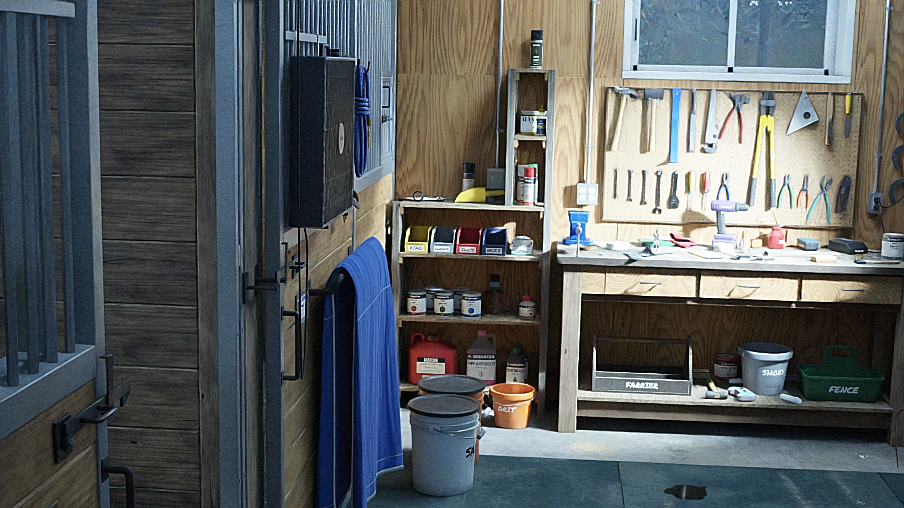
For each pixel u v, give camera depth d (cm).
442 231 643.2
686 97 620.9
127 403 348.1
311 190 361.3
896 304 575.4
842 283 574.1
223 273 331.0
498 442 580.8
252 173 343.4
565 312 588.8
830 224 623.9
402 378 649.9
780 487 524.3
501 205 615.3
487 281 647.9
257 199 351.8
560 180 636.0
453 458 503.6
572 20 622.7
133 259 341.2
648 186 629.7
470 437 507.2
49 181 195.1
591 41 620.7
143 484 351.5
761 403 588.2
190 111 333.4
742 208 608.6
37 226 203.1
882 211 622.9
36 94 200.4
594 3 617.4
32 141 200.9
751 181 622.1
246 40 331.7
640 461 556.3
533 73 628.7
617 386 602.2
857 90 614.7
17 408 182.4
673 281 581.5
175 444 348.7
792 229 628.7
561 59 626.3
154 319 343.4
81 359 207.0
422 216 645.8
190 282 340.7
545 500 503.8
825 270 570.9
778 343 638.5
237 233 331.0
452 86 633.7
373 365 435.0
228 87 322.9
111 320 344.7
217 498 349.9
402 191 644.7
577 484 524.0
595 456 562.4
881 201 617.5
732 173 624.6
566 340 590.9
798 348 637.9
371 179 564.6
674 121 622.0
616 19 620.6
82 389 209.1
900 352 576.6
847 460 562.2
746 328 638.9
